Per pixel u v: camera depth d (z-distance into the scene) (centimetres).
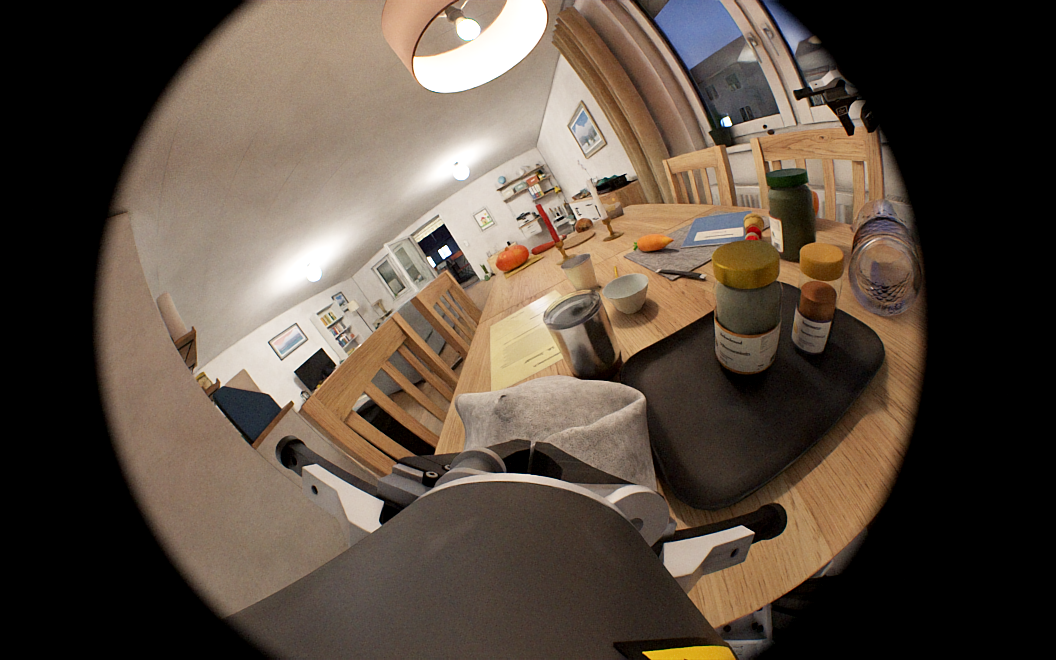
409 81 100.6
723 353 16.2
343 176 165.4
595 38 70.3
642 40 60.2
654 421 18.1
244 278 155.3
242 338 256.9
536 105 235.7
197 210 50.0
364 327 593.1
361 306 612.5
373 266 609.3
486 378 42.8
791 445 7.7
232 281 137.0
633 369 24.7
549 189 494.3
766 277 10.1
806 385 9.4
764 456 9.0
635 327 32.0
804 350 10.7
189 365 50.0
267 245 153.9
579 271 46.8
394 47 29.4
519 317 59.2
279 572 29.4
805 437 7.0
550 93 209.4
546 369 35.7
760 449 9.7
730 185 50.9
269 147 69.6
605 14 56.0
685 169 71.5
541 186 497.0
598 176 262.0
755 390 13.3
